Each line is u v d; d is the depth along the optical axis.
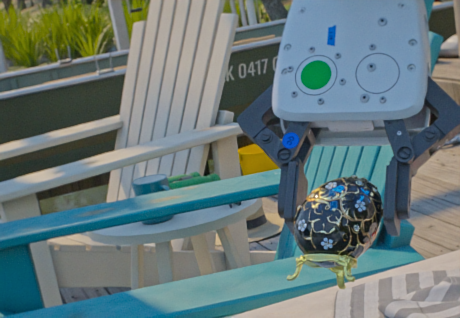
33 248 2.409
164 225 2.125
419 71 0.614
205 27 2.775
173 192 1.975
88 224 1.856
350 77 0.620
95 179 6.193
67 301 3.212
